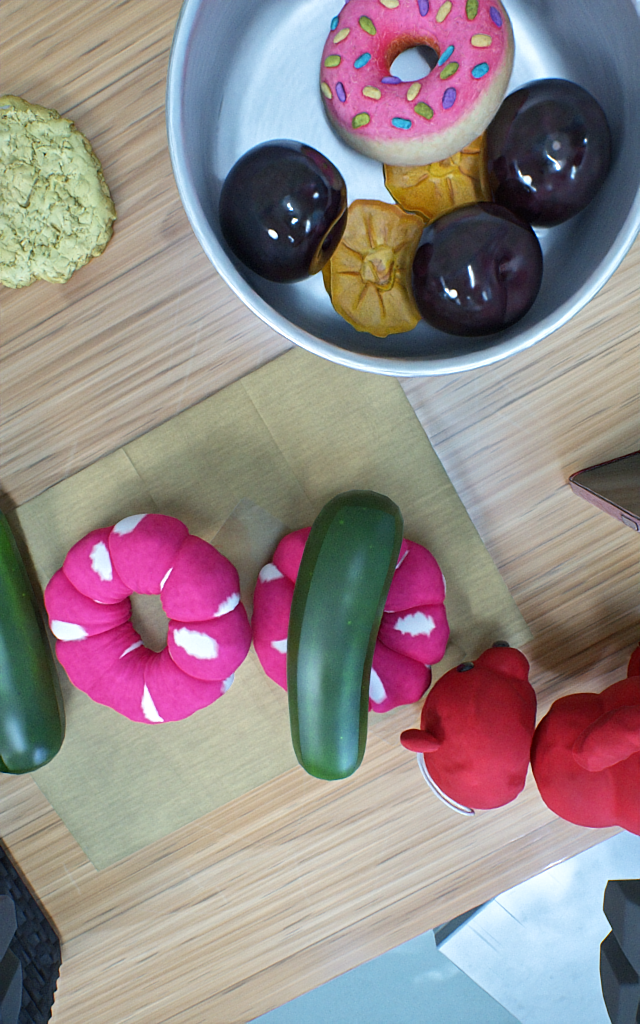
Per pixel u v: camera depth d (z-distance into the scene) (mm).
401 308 421
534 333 359
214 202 406
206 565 404
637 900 90
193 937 516
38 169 408
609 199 385
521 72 410
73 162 408
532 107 361
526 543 470
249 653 473
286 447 449
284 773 495
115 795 489
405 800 501
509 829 507
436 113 363
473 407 453
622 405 455
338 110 378
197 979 522
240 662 414
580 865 651
